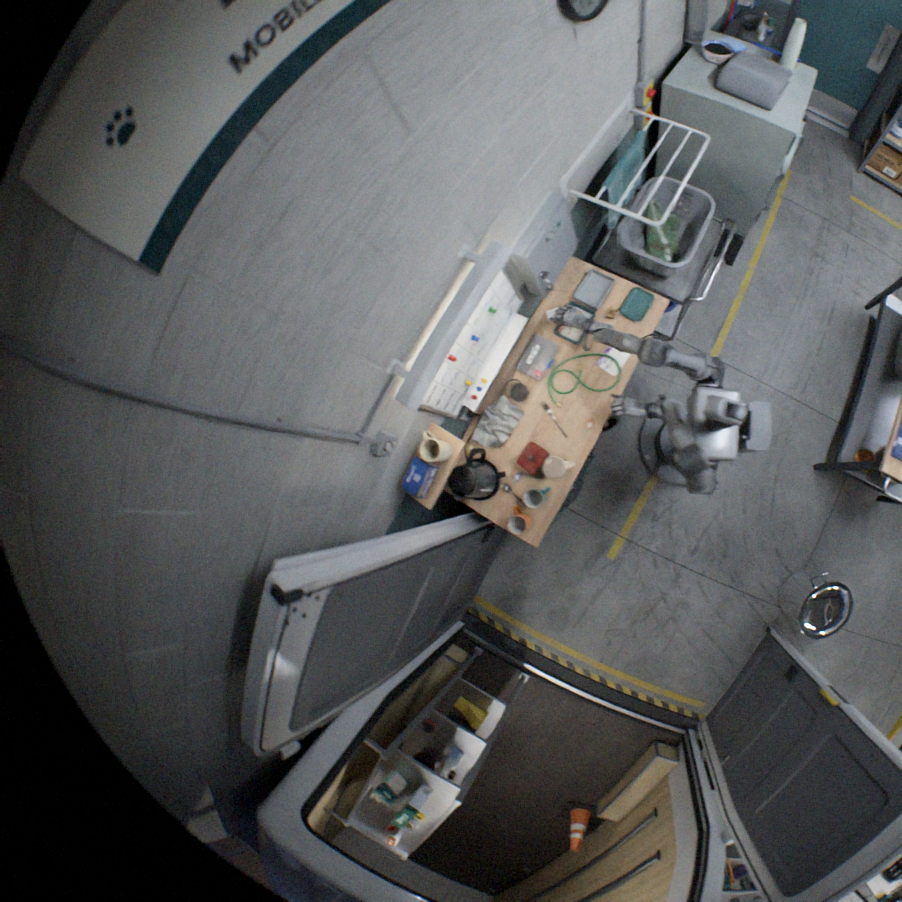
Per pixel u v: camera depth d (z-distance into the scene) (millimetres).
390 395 1054
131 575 304
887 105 2420
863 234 2743
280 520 755
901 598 2025
